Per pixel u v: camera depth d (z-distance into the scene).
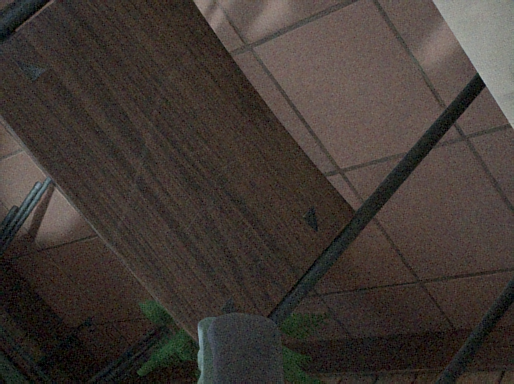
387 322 2.075
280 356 0.149
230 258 0.799
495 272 1.787
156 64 0.769
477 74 0.943
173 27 0.776
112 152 0.751
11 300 2.872
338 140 1.764
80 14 0.726
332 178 1.846
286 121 1.803
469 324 1.932
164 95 0.775
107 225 0.749
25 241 2.733
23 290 2.903
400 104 1.621
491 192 1.651
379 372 2.016
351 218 0.854
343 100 1.686
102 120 0.745
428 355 1.950
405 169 0.885
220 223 0.798
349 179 1.823
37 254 2.751
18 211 2.226
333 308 2.148
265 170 0.822
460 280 1.853
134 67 0.758
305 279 0.828
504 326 1.870
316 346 2.253
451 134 1.607
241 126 0.813
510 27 0.494
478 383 1.806
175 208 0.779
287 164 0.833
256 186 0.817
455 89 1.537
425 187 1.728
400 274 1.937
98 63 0.739
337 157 1.797
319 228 0.839
